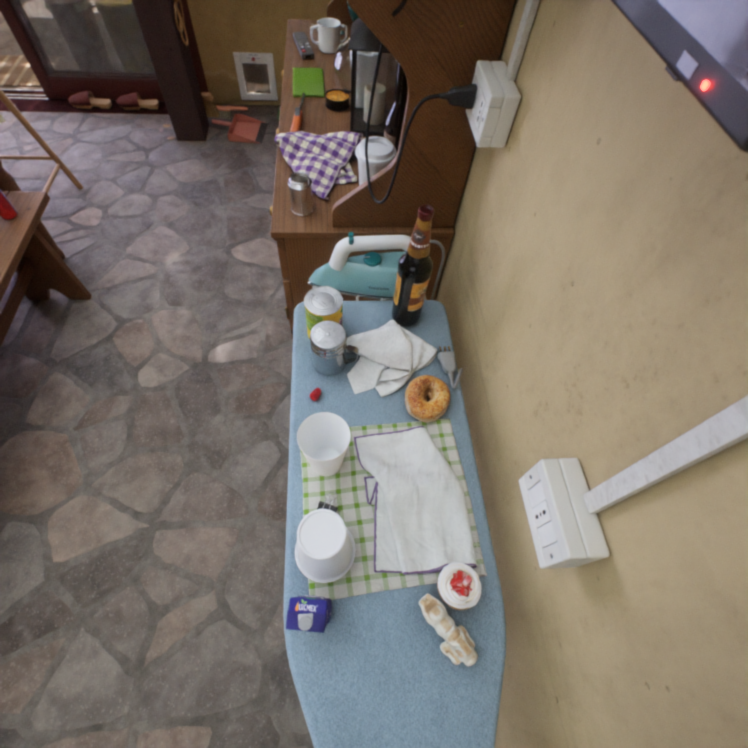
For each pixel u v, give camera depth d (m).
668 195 0.386
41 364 1.844
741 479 0.324
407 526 0.712
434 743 0.577
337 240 1.054
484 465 0.889
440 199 0.982
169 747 1.223
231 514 1.561
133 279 2.115
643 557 0.430
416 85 0.776
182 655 1.335
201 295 2.084
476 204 0.895
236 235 2.311
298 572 0.676
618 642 0.473
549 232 0.597
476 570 0.690
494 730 0.588
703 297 0.352
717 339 0.341
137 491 1.587
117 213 2.354
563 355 0.570
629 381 0.444
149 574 1.448
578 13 0.517
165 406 1.770
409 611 0.656
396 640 0.636
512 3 0.682
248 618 1.395
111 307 2.020
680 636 0.386
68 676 1.295
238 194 2.487
